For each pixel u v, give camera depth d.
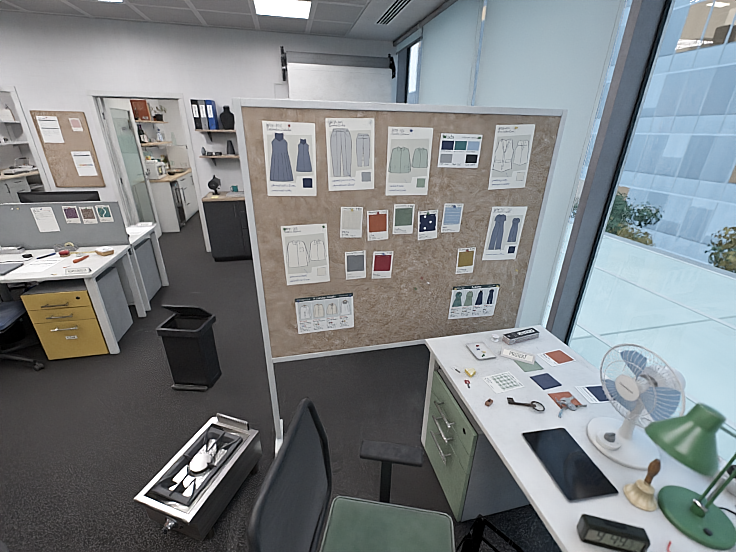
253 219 1.482
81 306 2.569
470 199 1.688
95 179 4.430
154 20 3.869
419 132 1.500
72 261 2.692
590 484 1.038
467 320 1.994
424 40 3.737
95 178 4.425
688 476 1.076
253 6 3.368
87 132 4.215
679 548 0.888
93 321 2.629
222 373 2.594
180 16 3.712
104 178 4.460
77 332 2.634
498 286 1.929
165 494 1.466
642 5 1.538
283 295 1.661
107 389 2.418
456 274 1.847
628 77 1.660
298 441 0.997
